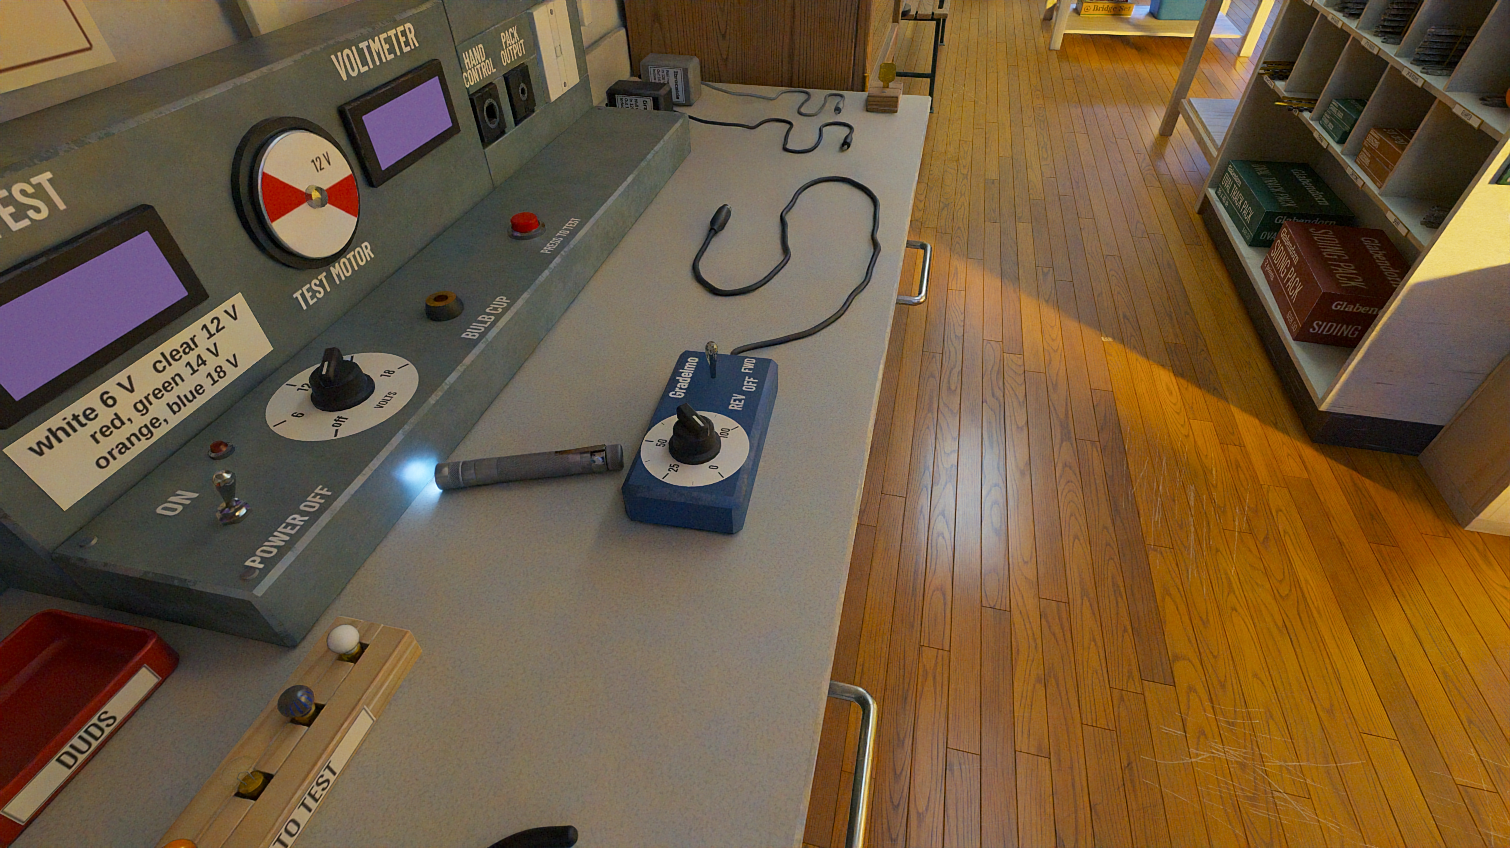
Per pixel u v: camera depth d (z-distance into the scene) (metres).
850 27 1.064
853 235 0.746
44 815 0.336
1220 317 2.216
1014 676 1.342
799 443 0.513
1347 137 1.860
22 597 0.424
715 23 1.104
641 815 0.330
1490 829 1.154
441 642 0.397
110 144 0.386
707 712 0.365
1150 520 1.619
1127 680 1.336
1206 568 1.521
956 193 2.899
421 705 0.370
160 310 0.414
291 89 0.484
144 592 0.387
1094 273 2.421
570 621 0.406
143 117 0.401
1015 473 1.732
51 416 0.378
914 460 1.768
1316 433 1.785
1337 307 1.833
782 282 0.678
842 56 1.092
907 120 0.992
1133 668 1.353
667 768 0.345
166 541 0.389
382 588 0.424
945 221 2.718
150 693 0.375
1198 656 1.371
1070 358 2.071
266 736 0.339
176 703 0.374
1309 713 1.289
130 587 0.387
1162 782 1.202
